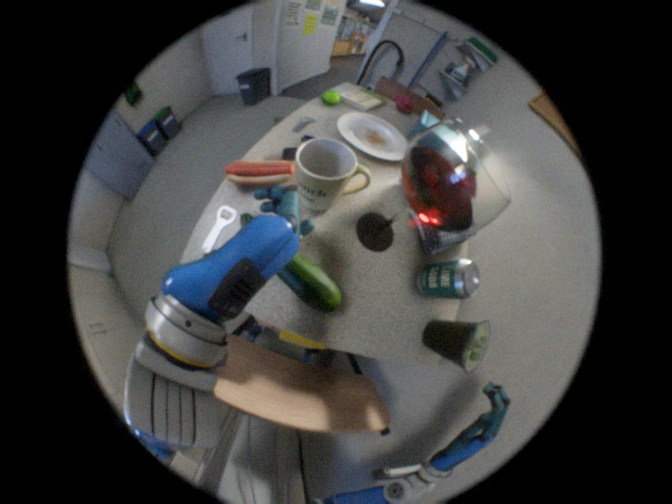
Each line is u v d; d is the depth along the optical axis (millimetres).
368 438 262
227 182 231
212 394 55
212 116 970
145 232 683
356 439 290
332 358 909
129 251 586
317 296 185
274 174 225
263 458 155
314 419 158
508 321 154
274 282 227
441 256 302
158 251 720
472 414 101
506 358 117
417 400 252
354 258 258
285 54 650
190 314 56
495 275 230
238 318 829
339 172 233
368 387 290
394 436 207
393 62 512
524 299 132
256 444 209
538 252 116
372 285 258
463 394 157
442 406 179
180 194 823
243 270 84
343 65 1817
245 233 89
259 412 133
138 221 654
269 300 221
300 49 683
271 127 1082
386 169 306
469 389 153
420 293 276
